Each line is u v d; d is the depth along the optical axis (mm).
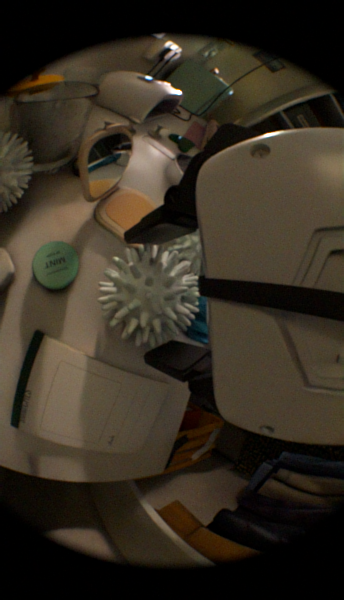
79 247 122
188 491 452
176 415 170
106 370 123
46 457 70
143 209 154
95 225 131
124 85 75
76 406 101
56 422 86
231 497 371
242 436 805
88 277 127
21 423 65
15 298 87
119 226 138
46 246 94
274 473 253
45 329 102
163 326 104
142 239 89
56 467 71
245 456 624
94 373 116
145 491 415
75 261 109
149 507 120
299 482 140
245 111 392
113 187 131
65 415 93
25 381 78
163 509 150
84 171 78
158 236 88
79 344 118
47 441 78
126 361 142
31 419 73
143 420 136
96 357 126
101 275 134
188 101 277
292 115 199
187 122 257
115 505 159
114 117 133
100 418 111
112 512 145
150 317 94
